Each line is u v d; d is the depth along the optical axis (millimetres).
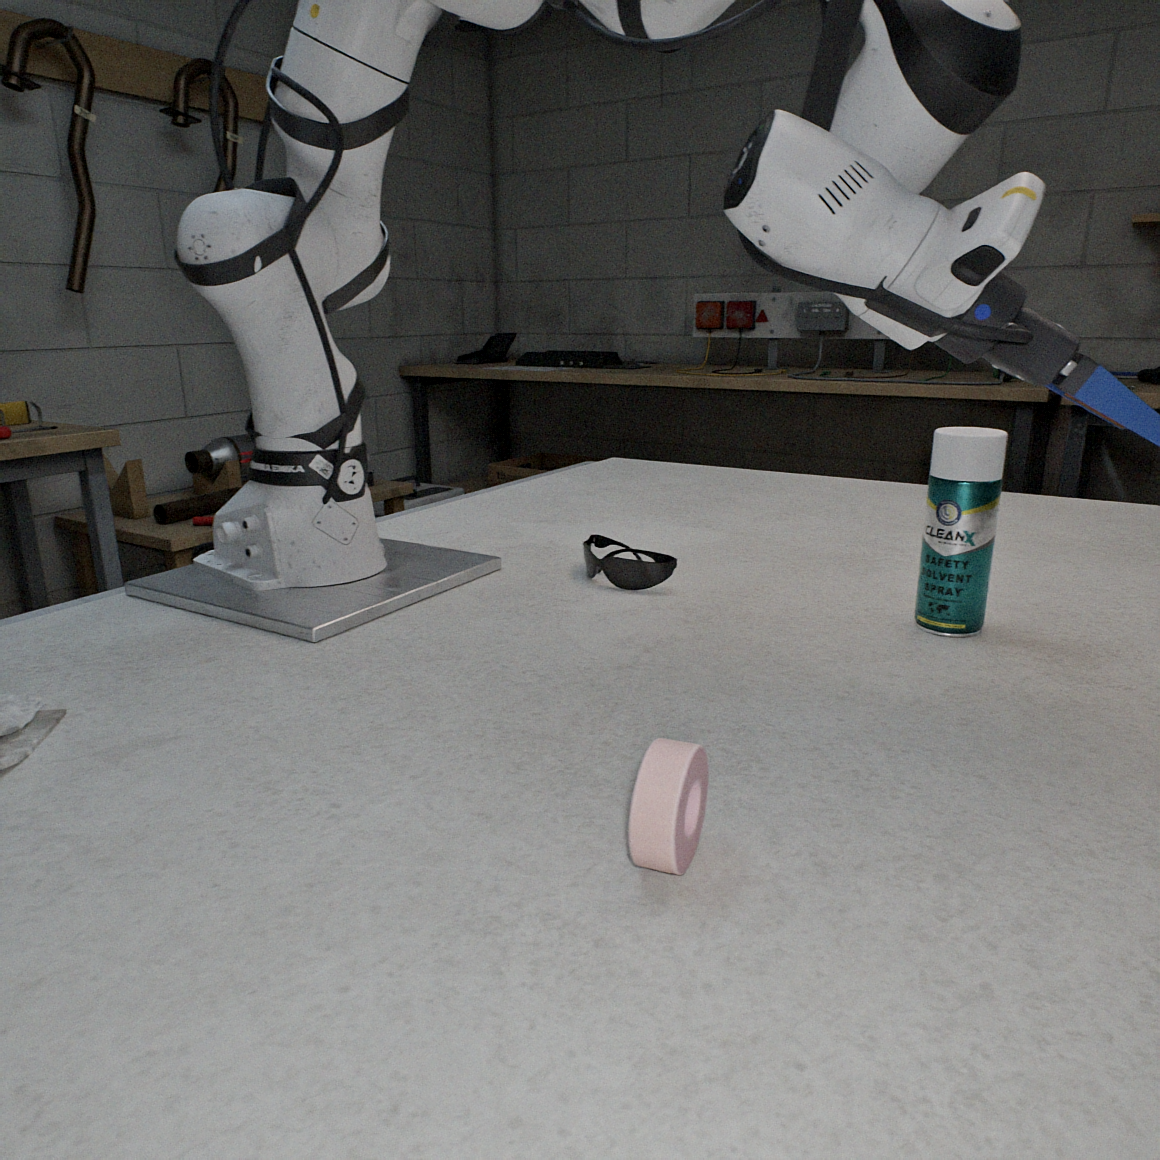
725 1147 325
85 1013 389
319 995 399
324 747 627
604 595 958
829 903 459
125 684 735
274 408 905
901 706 686
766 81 2897
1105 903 457
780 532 1224
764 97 2912
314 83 797
